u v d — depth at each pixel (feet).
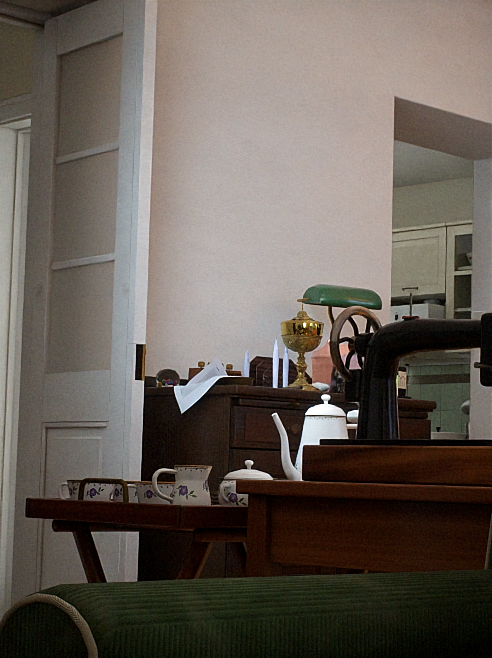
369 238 16.735
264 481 8.117
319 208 16.207
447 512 7.344
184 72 14.981
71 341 14.473
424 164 28.217
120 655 4.197
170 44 14.874
